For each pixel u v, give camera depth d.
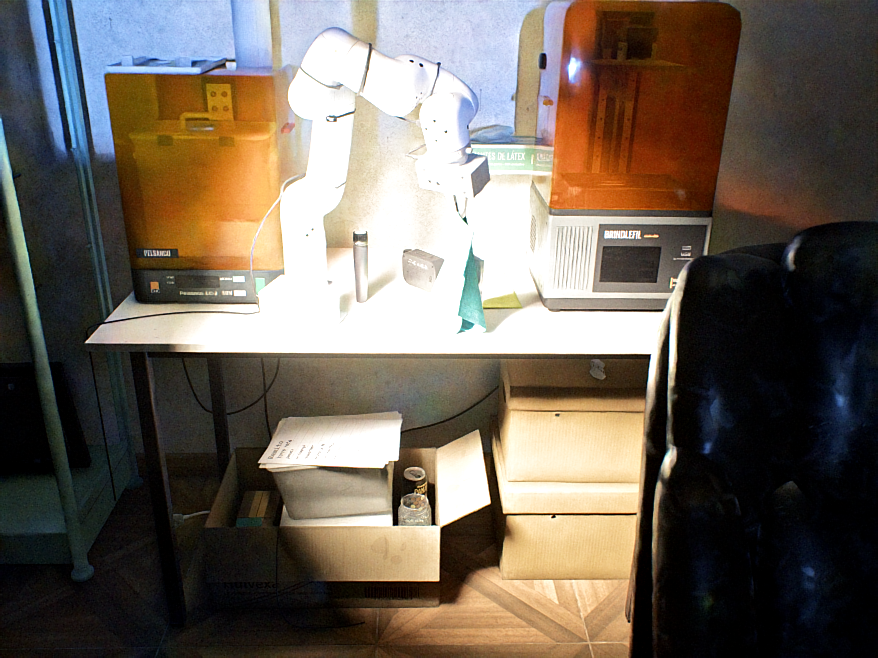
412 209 2.058
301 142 1.980
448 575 1.963
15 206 1.564
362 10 1.863
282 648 1.735
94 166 1.986
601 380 1.800
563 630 1.801
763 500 0.805
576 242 1.583
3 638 1.746
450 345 1.498
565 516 1.878
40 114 1.932
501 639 1.772
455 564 2.001
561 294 1.626
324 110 1.380
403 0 1.857
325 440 1.874
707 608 0.760
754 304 0.791
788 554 0.791
